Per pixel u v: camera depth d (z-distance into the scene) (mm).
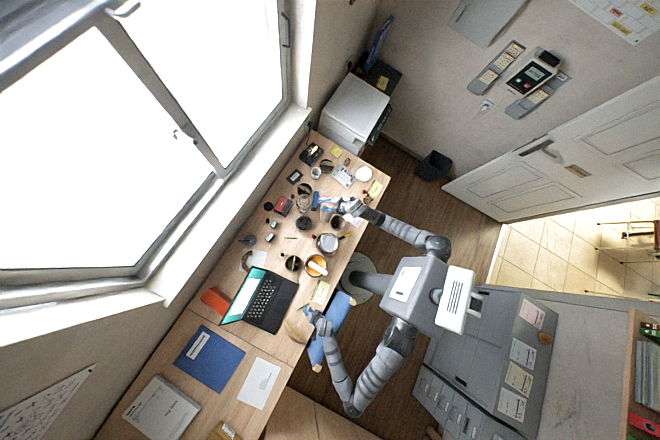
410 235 1058
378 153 2488
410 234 1058
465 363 1687
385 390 1925
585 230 2782
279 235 1346
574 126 1347
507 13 1161
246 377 1144
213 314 1184
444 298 699
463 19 1268
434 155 2324
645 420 903
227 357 1145
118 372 889
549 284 2493
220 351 1145
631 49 1106
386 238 2263
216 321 1179
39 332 467
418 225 2366
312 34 848
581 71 1263
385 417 1876
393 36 1593
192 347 1127
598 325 1371
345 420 1697
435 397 1724
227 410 1097
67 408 699
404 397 1940
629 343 1042
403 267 1057
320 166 1504
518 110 1552
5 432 511
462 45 1436
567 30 1157
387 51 1703
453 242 2395
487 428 1341
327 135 1599
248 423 1101
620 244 2834
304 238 1370
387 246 2244
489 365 1522
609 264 2723
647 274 2798
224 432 1036
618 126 1242
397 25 1521
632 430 932
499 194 2162
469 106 1751
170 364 1099
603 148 1375
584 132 1350
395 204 2375
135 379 1061
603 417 1168
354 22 1210
